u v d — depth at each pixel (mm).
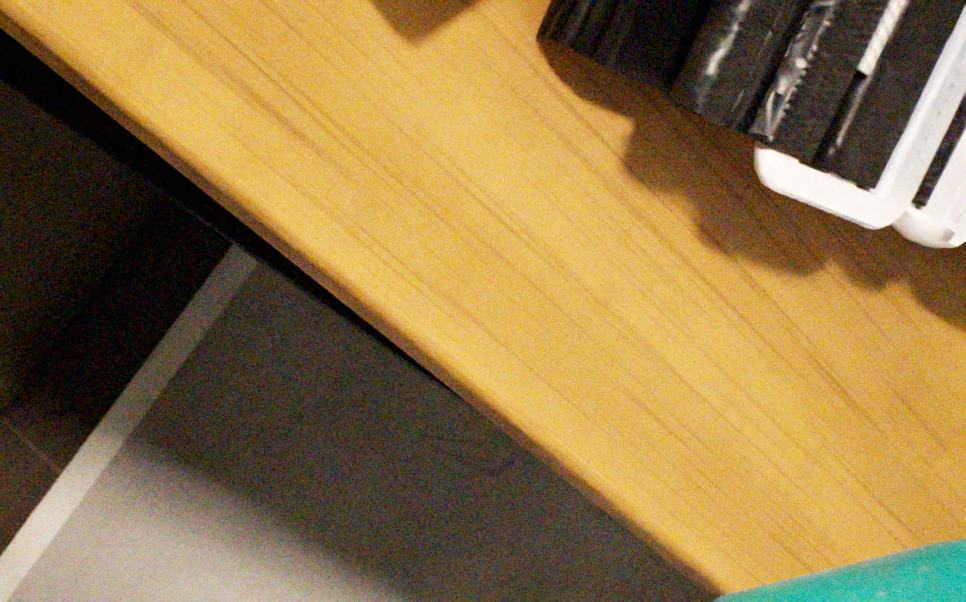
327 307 910
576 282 323
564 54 303
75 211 1273
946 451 401
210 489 1202
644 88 315
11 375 1290
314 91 279
